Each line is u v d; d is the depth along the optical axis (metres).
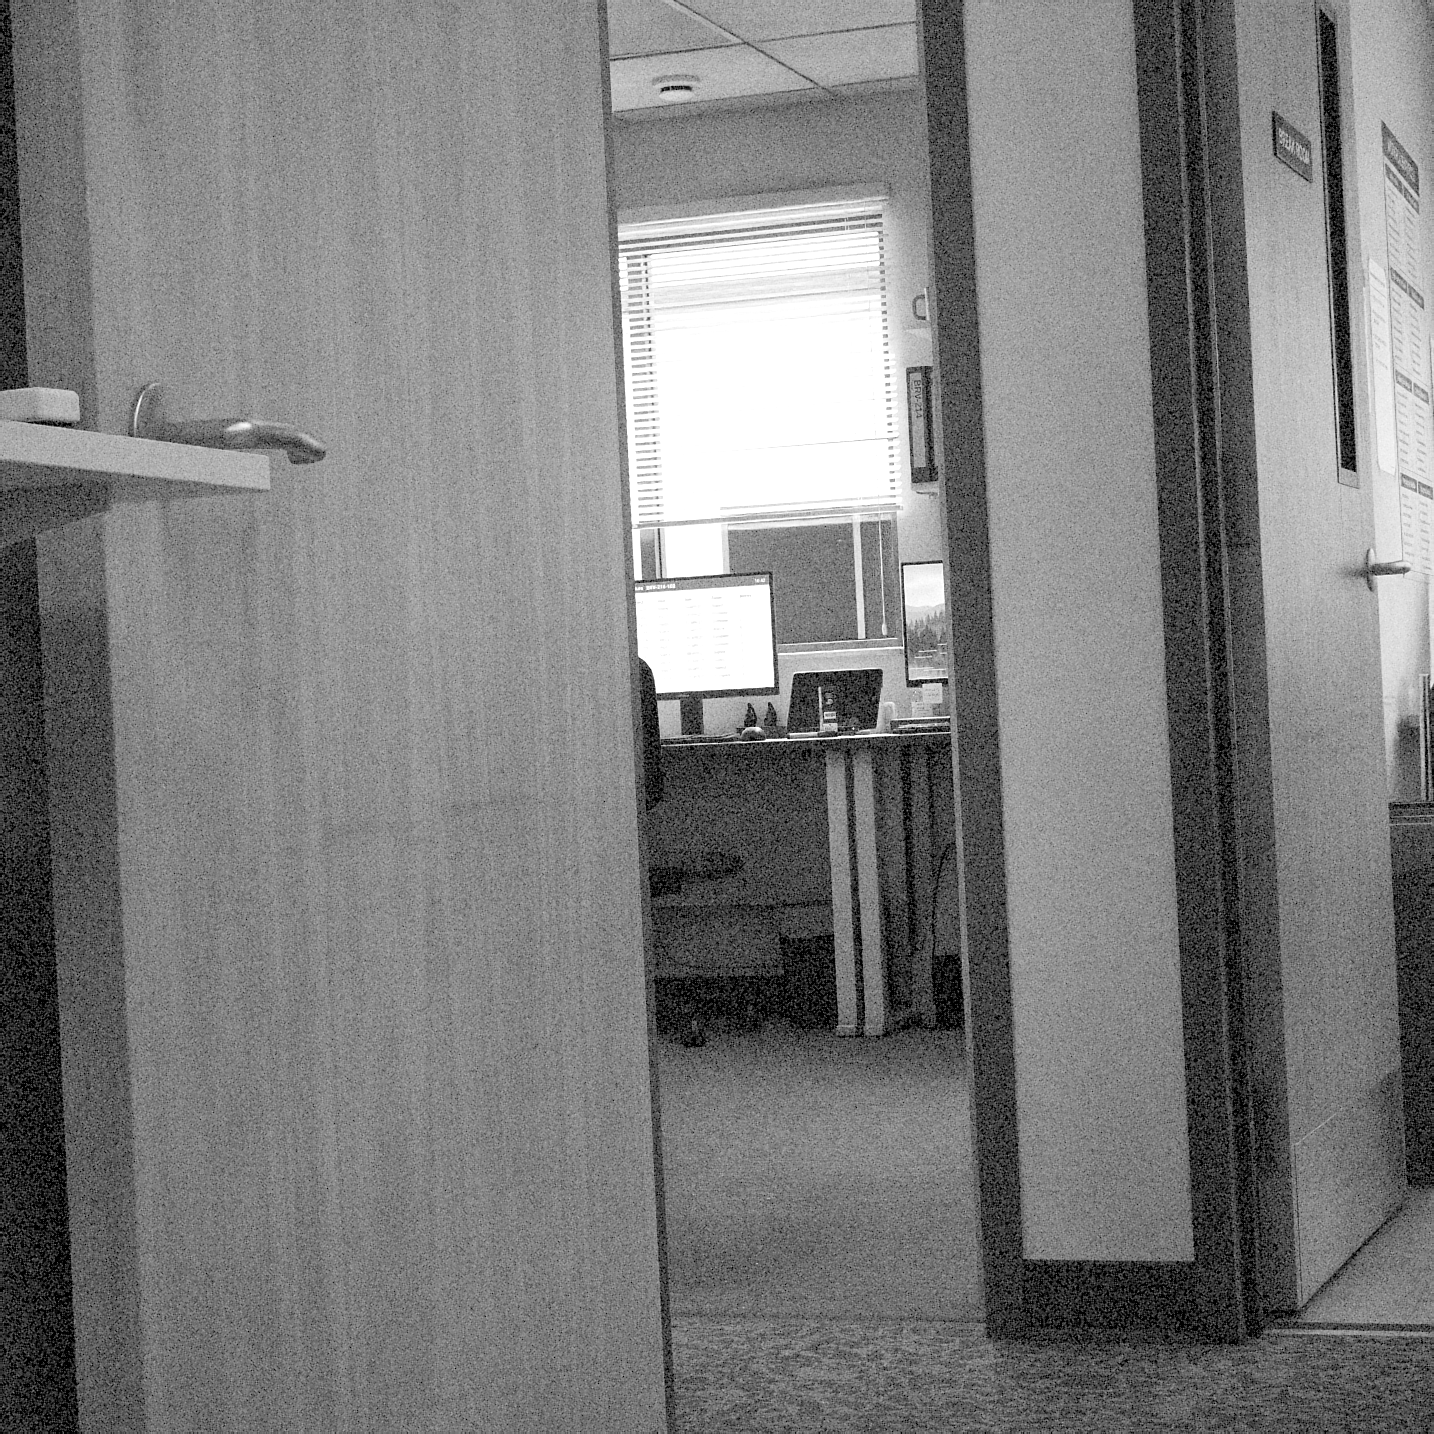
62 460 1.409
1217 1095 3.811
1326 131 4.638
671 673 8.155
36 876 1.981
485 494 2.286
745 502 8.334
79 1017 1.738
